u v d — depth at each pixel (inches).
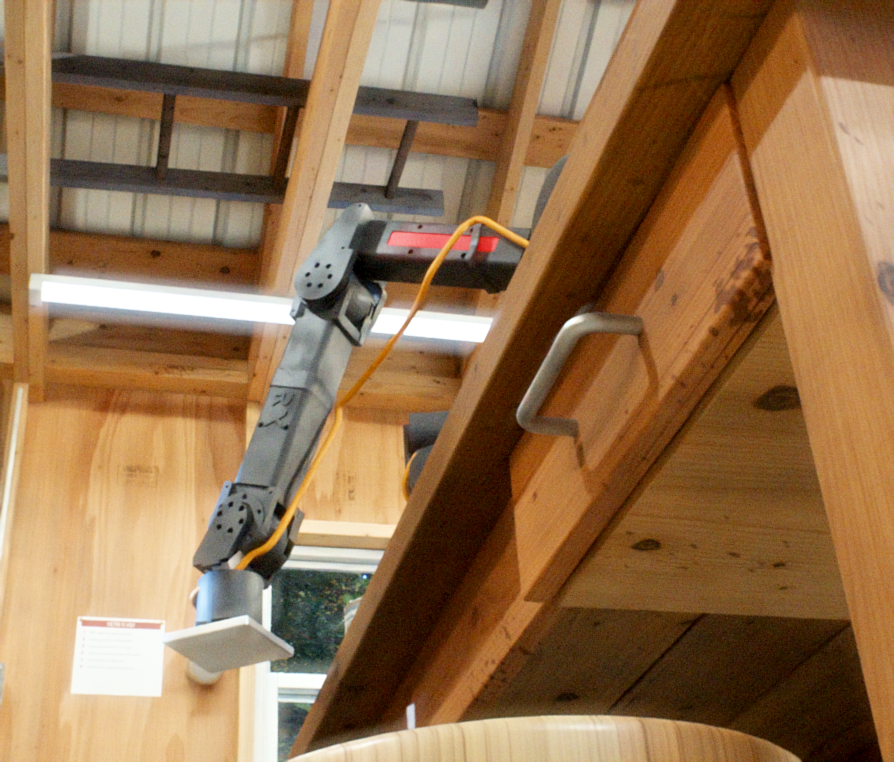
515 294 30.71
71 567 138.23
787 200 21.61
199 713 133.23
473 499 37.17
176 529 143.28
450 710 41.43
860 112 20.89
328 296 53.56
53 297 129.13
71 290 128.93
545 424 29.68
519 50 146.75
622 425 27.25
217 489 146.96
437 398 156.03
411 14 142.95
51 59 115.74
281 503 50.84
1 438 144.14
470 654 39.77
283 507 51.09
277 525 50.80
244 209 151.10
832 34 21.79
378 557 146.38
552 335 30.76
